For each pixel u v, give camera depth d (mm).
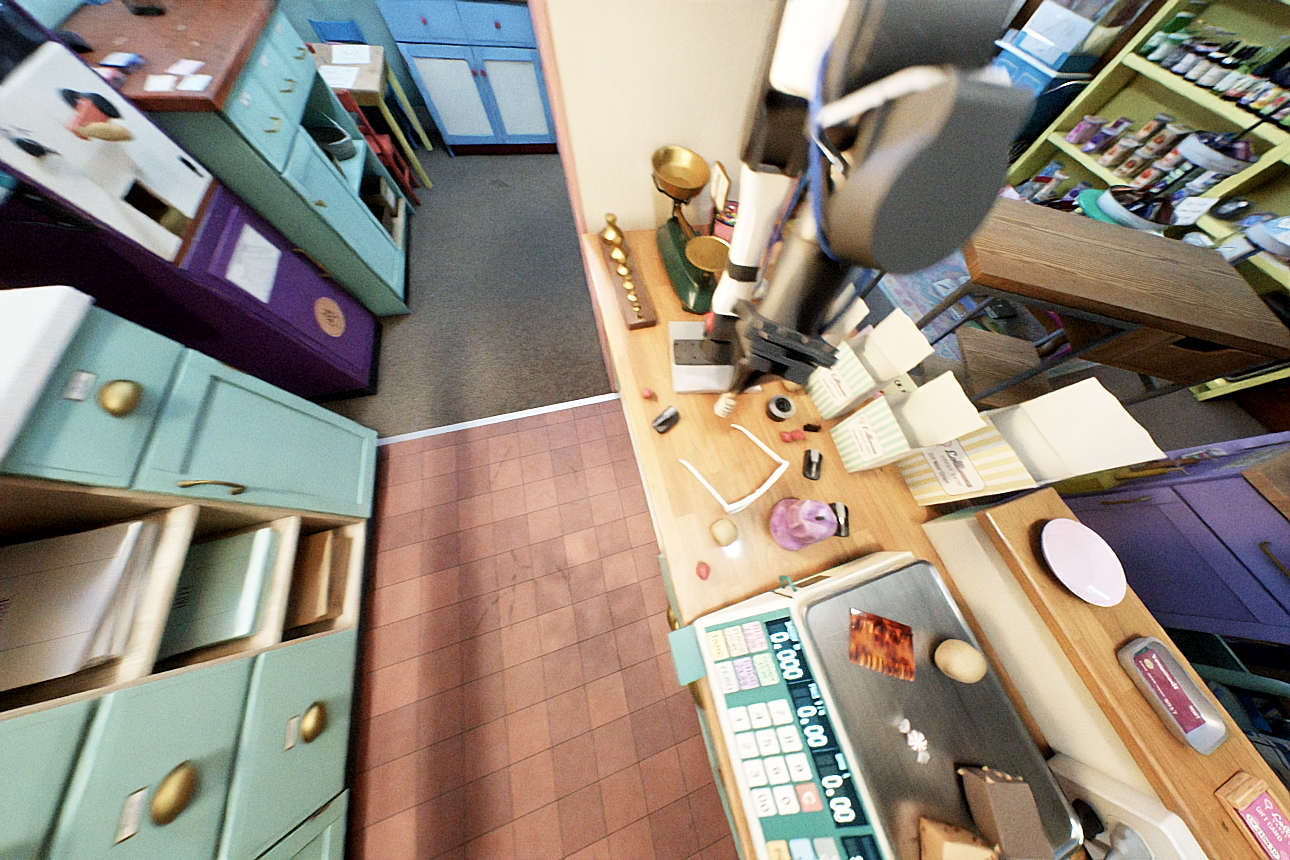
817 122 158
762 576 512
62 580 606
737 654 417
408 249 1932
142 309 915
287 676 822
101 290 848
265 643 825
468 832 962
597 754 1069
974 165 123
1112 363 1002
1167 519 1070
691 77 614
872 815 338
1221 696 1049
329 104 1545
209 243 951
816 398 655
